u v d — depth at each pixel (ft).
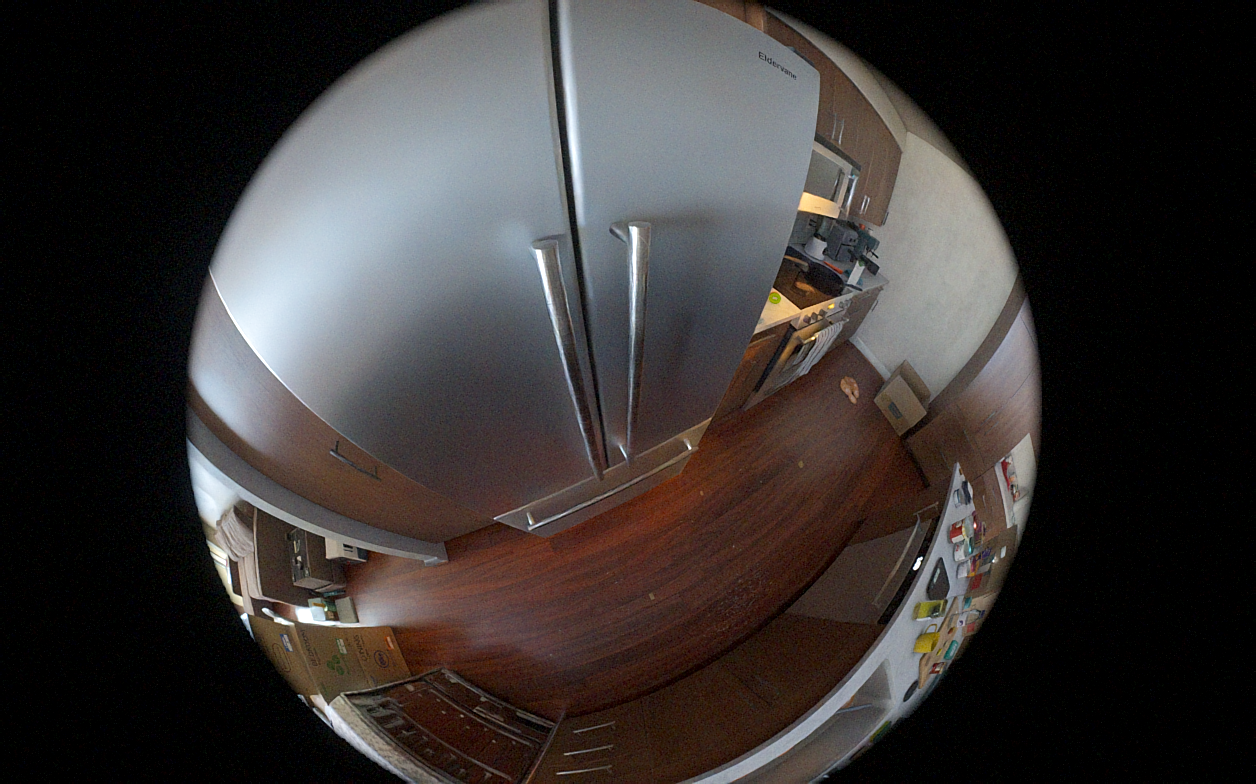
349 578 3.325
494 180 0.512
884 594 1.412
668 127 0.530
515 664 2.976
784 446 5.155
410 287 0.623
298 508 1.252
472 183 0.487
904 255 3.549
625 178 0.665
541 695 2.618
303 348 0.466
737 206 0.895
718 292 1.330
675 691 2.306
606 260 0.913
